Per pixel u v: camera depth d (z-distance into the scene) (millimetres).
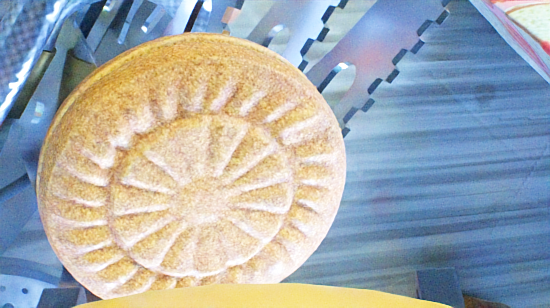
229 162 176
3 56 216
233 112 173
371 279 349
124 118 168
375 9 206
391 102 327
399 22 198
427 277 126
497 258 361
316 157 180
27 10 214
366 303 94
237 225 181
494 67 333
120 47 251
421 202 344
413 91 327
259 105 174
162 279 183
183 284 184
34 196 279
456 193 346
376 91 324
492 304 348
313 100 177
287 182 181
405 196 341
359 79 199
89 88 170
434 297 122
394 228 344
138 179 173
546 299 375
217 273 185
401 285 354
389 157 334
